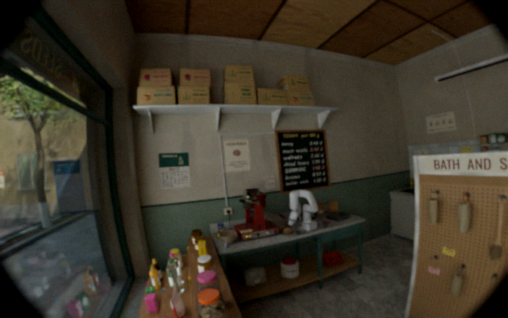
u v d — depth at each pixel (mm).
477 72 2027
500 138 1808
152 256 1925
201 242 1404
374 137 2963
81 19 779
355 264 2113
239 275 2130
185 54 2128
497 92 1850
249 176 2304
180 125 2090
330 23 2047
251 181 2309
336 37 2350
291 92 2217
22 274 1990
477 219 840
